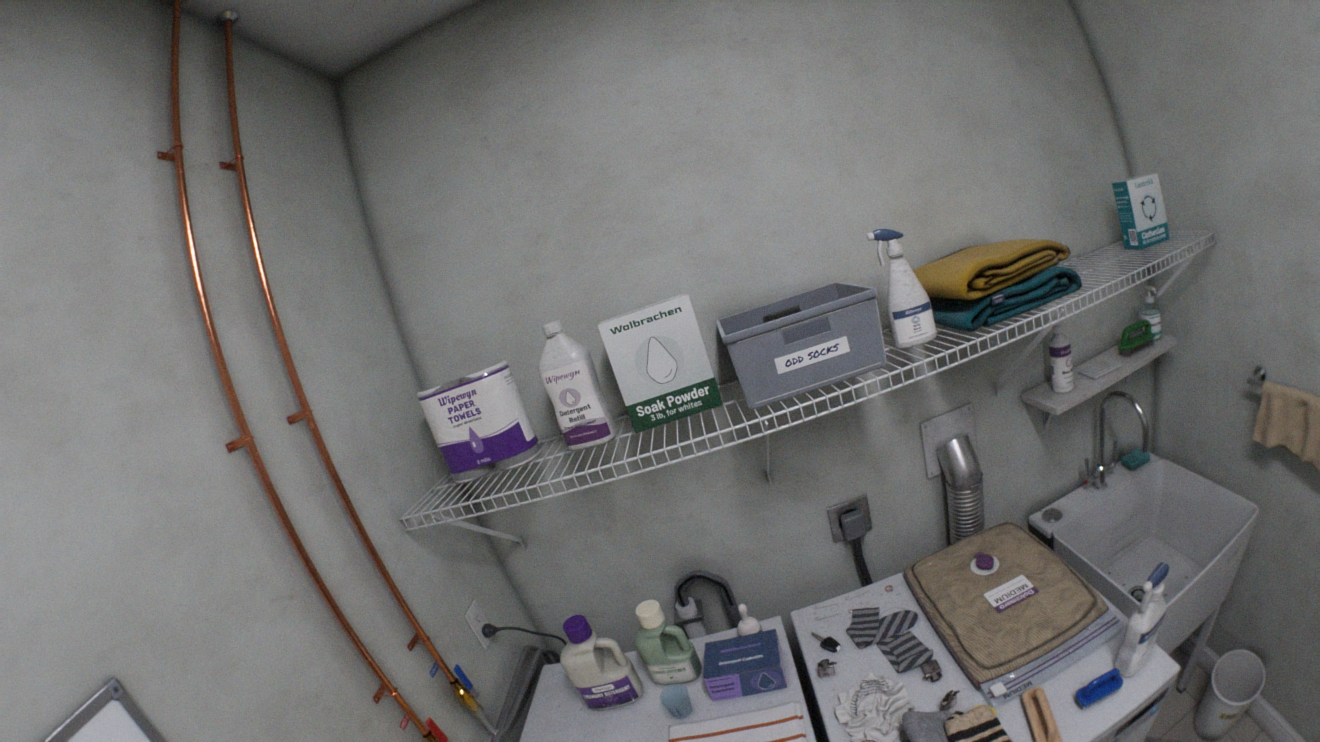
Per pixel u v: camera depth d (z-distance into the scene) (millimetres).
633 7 978
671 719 865
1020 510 1153
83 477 283
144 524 354
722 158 1036
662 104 1020
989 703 590
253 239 650
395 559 837
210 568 433
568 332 1122
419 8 906
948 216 1027
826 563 1201
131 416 380
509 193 1071
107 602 257
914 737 549
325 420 781
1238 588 602
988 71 947
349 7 778
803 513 1176
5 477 168
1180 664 774
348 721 533
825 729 729
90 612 227
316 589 611
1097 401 1083
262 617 484
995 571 843
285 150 806
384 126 1051
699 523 1192
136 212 423
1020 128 968
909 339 867
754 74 996
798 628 1021
